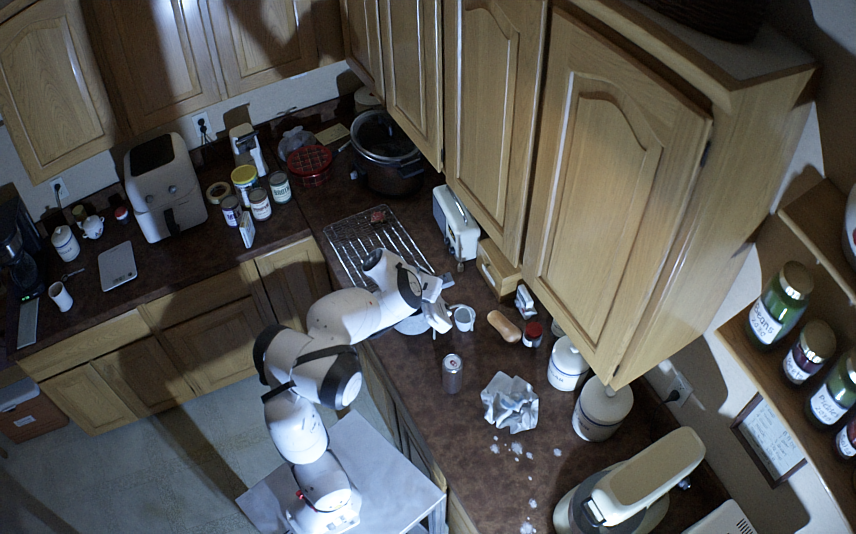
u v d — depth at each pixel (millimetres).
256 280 2244
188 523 2228
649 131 781
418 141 1661
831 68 670
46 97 1507
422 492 1520
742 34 673
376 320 1162
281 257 2228
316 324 1062
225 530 2222
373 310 1151
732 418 1240
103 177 2189
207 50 1751
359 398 2685
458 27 1175
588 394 1494
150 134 2186
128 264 2032
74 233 2186
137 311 2007
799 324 947
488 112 1207
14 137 1515
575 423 1568
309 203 2234
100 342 1998
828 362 880
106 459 2409
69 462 2368
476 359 1767
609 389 1469
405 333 1775
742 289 1096
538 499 1459
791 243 916
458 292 1937
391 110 1774
